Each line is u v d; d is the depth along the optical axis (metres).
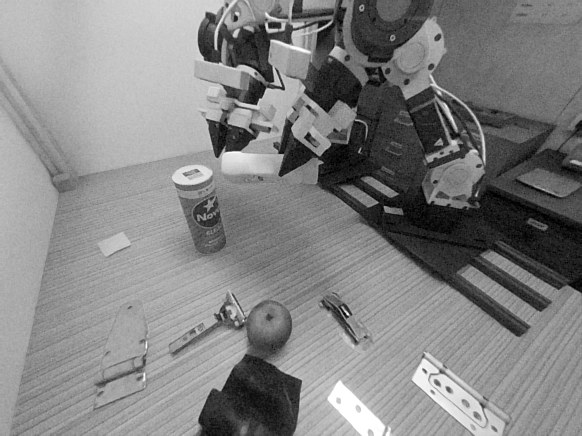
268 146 0.920
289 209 0.623
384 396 0.320
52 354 0.347
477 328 0.395
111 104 0.659
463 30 1.525
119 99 0.661
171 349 0.347
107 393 0.310
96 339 0.364
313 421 0.298
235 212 0.607
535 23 1.273
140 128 0.726
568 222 0.900
